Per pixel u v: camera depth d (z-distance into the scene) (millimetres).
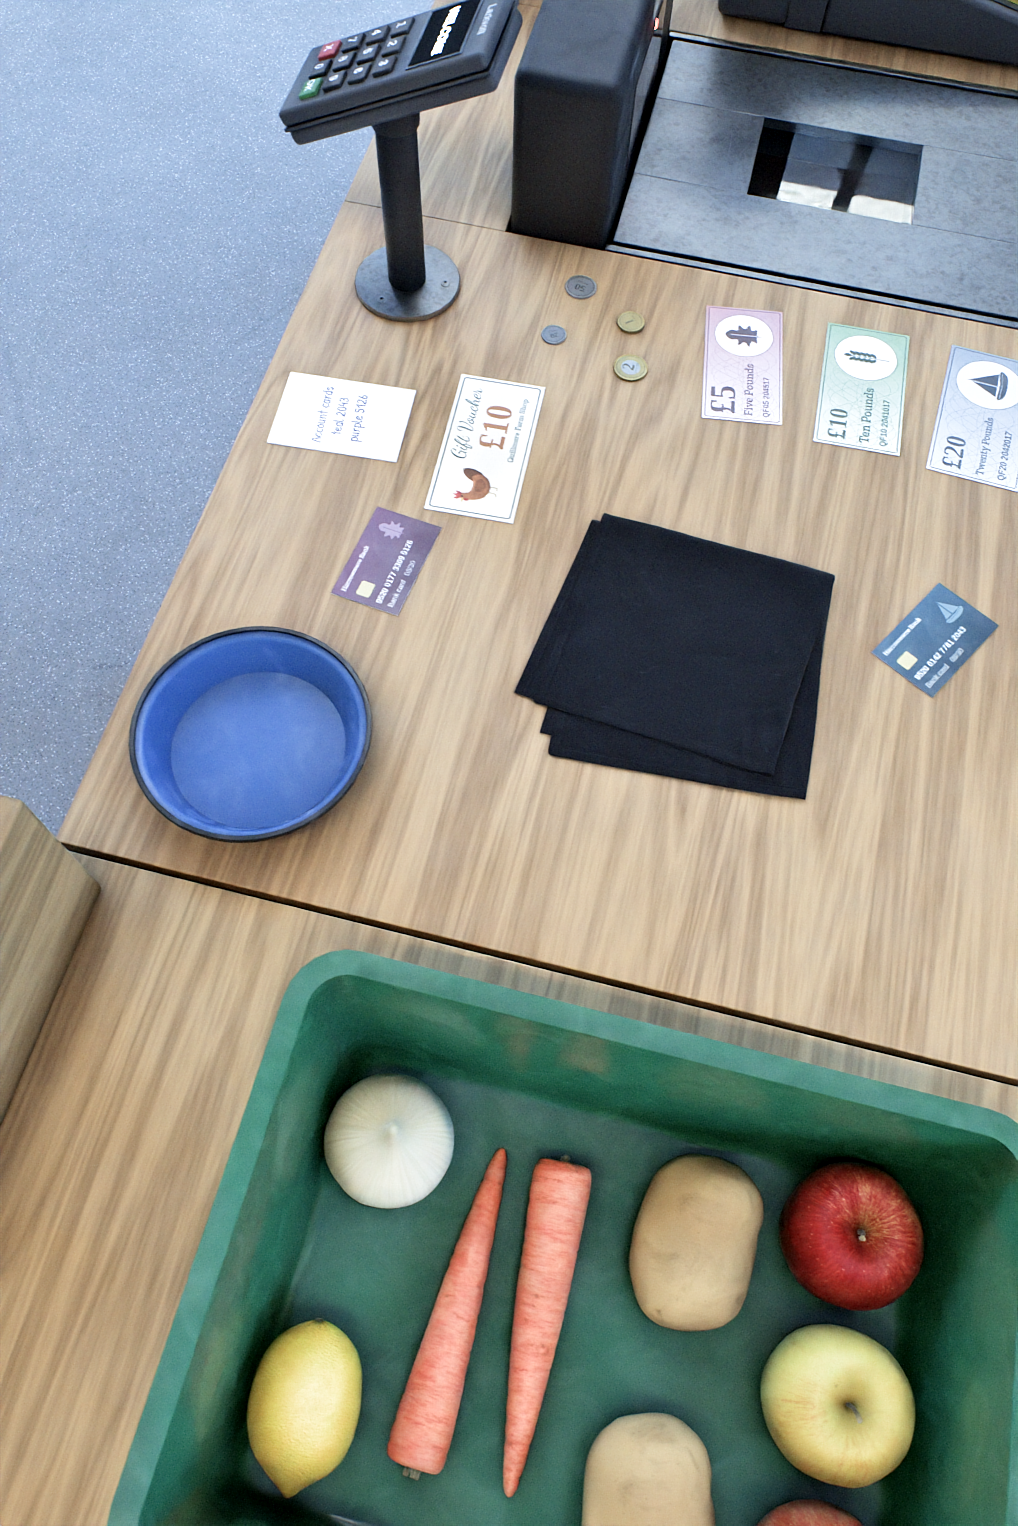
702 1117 663
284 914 749
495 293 990
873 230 1032
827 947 746
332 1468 587
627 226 1028
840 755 806
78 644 1873
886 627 852
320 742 799
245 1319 593
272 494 894
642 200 1043
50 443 2049
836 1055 717
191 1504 557
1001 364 965
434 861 767
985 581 871
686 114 1095
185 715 806
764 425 933
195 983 729
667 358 962
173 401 2095
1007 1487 517
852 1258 604
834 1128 625
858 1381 581
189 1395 538
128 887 755
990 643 848
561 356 961
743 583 861
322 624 844
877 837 780
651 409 938
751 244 1021
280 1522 590
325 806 747
